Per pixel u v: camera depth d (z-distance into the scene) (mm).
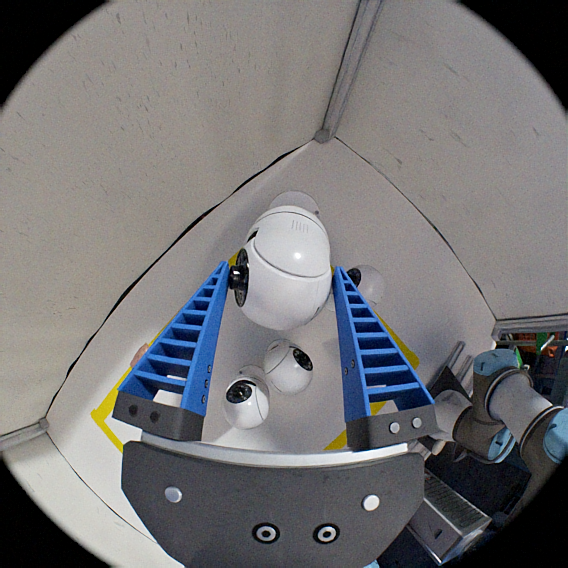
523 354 1033
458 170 300
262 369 376
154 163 226
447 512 403
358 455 57
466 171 286
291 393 229
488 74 108
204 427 344
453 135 253
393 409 376
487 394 191
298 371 226
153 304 380
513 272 314
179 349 83
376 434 56
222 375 368
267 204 435
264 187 443
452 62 140
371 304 260
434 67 172
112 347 354
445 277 441
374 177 474
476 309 435
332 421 365
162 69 120
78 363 335
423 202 441
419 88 230
